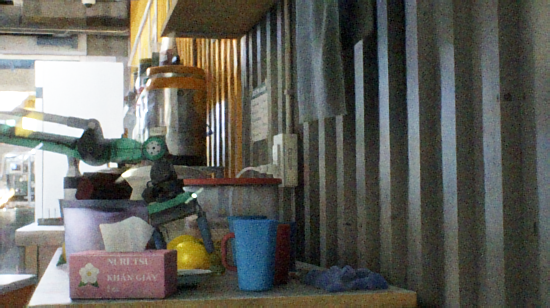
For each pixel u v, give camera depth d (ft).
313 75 4.784
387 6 4.573
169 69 8.973
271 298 3.805
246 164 8.545
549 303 2.985
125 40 29.725
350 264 5.298
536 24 3.070
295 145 6.449
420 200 4.121
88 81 20.020
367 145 4.935
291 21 6.649
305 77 4.887
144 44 22.364
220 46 10.222
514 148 3.321
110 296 3.776
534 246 3.226
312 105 4.817
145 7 22.008
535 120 3.218
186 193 4.637
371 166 4.926
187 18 7.658
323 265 5.772
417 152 4.157
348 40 4.551
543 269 3.024
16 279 5.077
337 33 4.335
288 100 6.576
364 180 4.935
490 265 3.416
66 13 29.695
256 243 3.991
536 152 3.211
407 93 4.284
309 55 4.835
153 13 19.568
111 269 3.779
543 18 3.023
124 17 29.759
